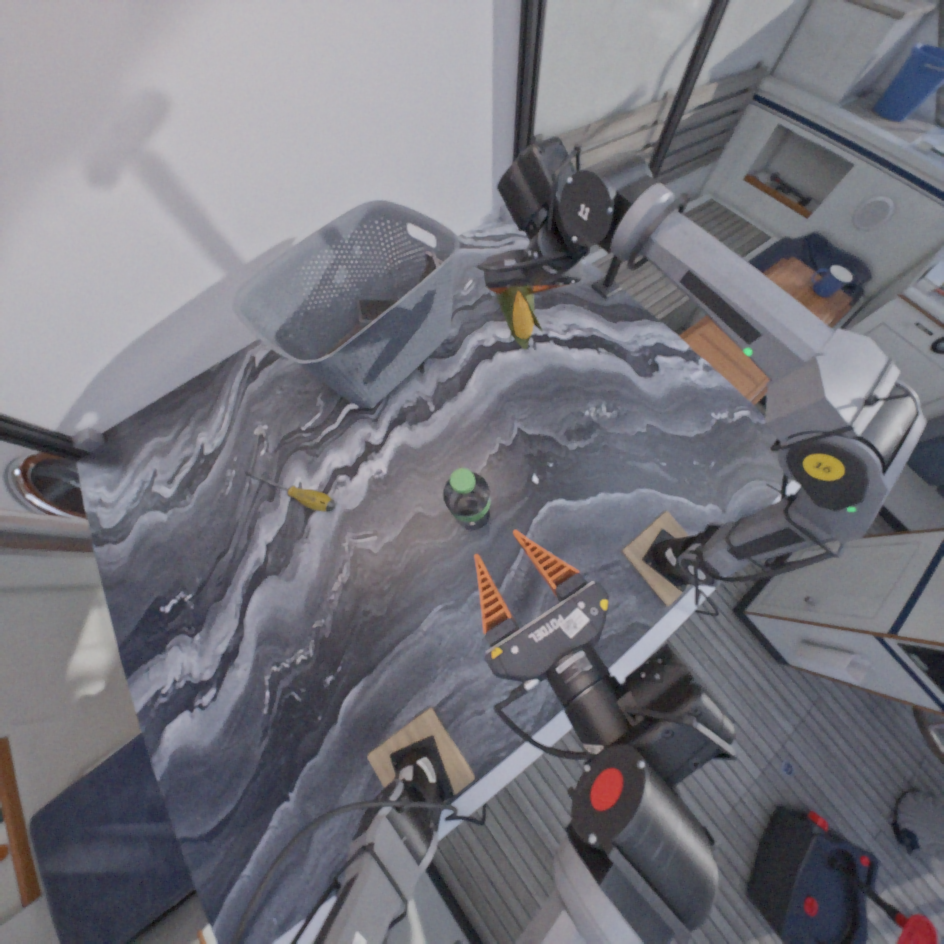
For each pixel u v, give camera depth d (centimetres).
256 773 44.2
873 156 112.5
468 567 55.4
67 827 61.8
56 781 72.9
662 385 68.1
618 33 76.6
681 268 21.0
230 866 39.9
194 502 59.8
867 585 91.4
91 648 100.2
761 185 149.1
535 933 12.2
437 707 47.8
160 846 61.4
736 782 110.2
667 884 12.1
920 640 67.0
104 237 43.7
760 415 65.4
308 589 54.1
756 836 103.6
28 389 51.0
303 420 65.9
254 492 60.4
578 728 22.1
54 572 96.1
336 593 53.9
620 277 143.1
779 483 59.9
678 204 19.9
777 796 107.9
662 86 99.2
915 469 109.2
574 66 77.7
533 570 55.1
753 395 89.4
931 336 98.7
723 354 94.6
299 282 57.1
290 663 49.9
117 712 95.4
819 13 104.1
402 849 29.3
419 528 57.8
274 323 56.9
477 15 49.1
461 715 47.4
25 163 33.7
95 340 52.7
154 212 45.4
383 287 72.2
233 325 67.7
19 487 95.9
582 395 67.2
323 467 62.1
